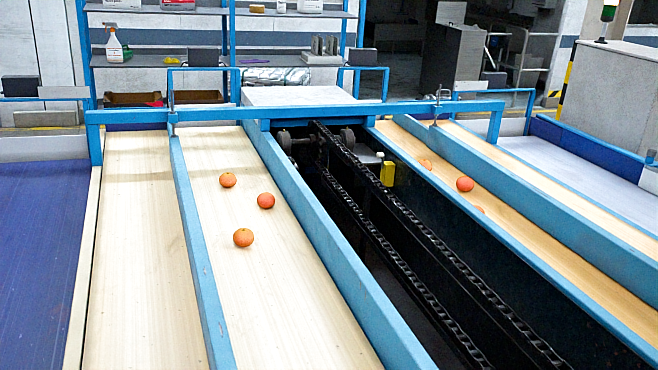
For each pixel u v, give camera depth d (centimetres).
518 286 137.2
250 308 125.0
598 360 114.3
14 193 198.3
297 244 152.9
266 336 116.5
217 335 100.6
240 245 147.7
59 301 142.7
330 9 449.0
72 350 109.7
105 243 147.2
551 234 166.1
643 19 1249.6
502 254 142.5
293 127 240.6
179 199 161.7
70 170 220.1
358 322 123.4
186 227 140.5
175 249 146.5
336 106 215.3
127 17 548.4
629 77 254.7
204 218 163.7
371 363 110.9
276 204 175.4
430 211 177.1
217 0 419.4
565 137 282.3
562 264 151.8
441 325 122.3
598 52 270.6
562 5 779.9
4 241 168.0
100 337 113.2
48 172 217.0
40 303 141.5
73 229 177.2
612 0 268.2
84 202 195.1
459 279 115.2
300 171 259.0
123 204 168.8
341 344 115.6
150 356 108.9
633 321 129.7
